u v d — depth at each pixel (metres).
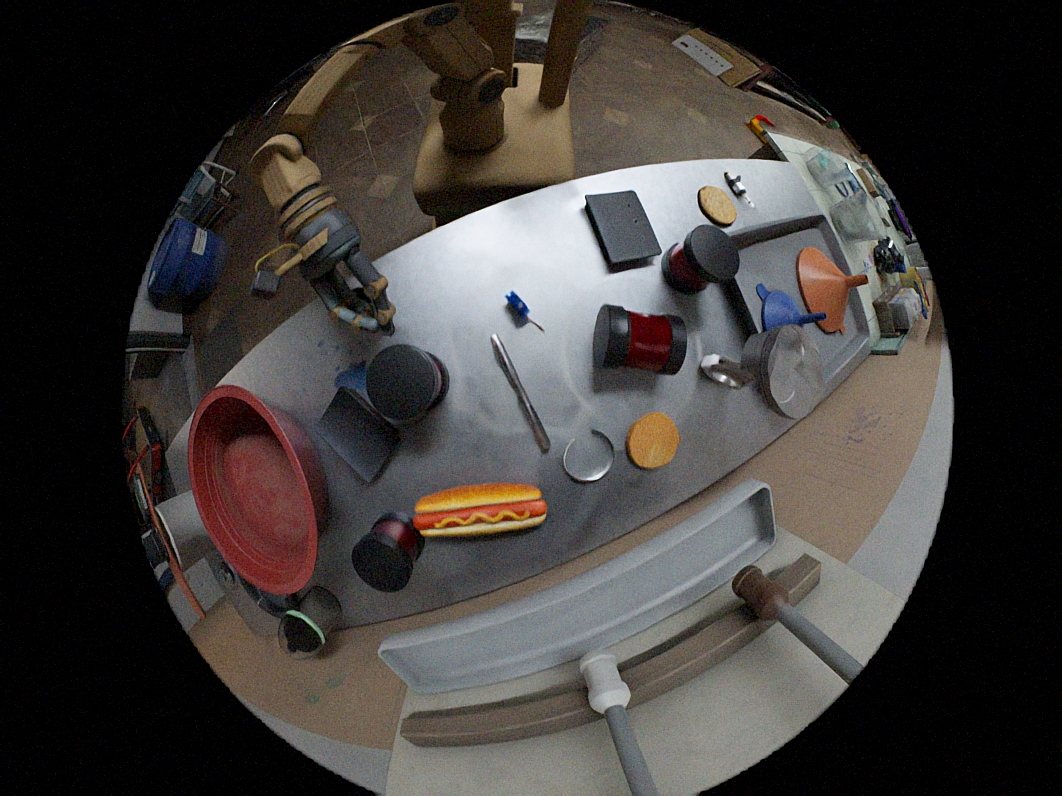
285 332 0.380
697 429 0.433
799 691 0.091
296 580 0.310
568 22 0.204
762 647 0.157
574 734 0.157
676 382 0.426
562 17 0.190
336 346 0.389
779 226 0.399
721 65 1.035
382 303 0.283
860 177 0.448
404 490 0.411
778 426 0.446
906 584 0.076
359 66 0.136
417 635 0.245
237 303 1.135
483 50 0.226
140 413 0.900
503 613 0.246
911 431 0.214
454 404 0.407
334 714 0.209
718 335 0.426
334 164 1.119
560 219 0.399
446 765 0.135
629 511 0.435
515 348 0.408
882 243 0.398
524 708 0.179
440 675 0.264
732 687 0.139
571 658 0.246
